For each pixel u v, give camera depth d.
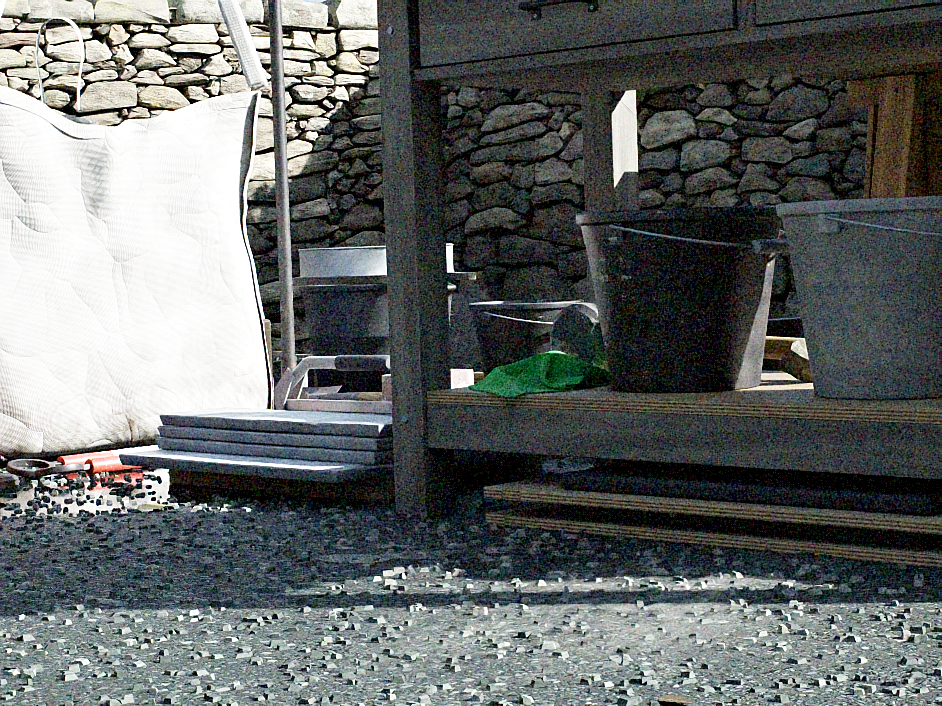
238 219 4.592
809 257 2.703
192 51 7.152
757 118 6.648
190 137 4.454
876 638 2.086
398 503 3.197
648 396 2.882
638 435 2.856
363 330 5.666
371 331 5.664
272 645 2.162
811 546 2.635
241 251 4.558
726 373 2.925
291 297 5.103
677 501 2.777
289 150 7.338
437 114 3.166
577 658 2.042
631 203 3.515
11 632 2.295
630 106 3.511
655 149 6.999
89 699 1.930
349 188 7.503
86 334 4.230
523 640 2.146
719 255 2.886
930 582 2.406
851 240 2.644
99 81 7.020
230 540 2.979
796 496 2.669
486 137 7.497
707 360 2.912
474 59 3.030
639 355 2.936
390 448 3.347
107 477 3.901
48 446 4.161
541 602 2.370
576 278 7.242
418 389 3.149
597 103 3.495
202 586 2.572
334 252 5.663
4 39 6.786
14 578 2.656
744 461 2.728
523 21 2.955
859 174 6.360
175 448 3.695
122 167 4.306
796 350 3.002
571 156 7.192
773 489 2.696
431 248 3.159
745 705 1.809
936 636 2.073
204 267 4.467
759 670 1.953
